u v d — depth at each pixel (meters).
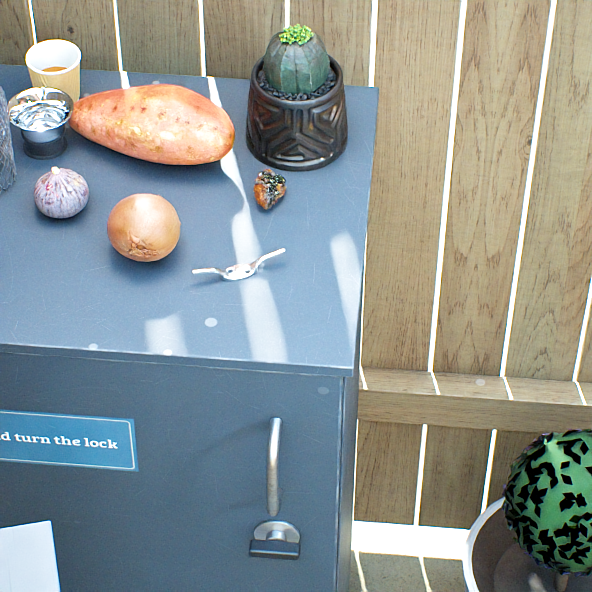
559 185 2.158
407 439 2.555
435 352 2.408
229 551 1.934
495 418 2.432
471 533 2.382
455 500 2.653
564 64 2.018
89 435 1.802
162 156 1.844
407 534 2.749
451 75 2.046
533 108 2.071
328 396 1.720
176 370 1.713
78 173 1.877
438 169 2.157
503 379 2.426
